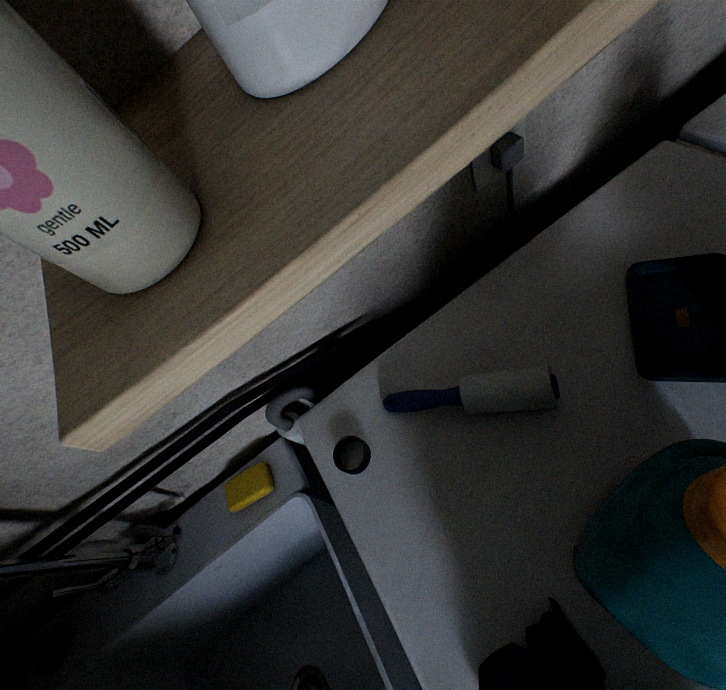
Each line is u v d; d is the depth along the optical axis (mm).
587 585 313
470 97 169
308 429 618
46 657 744
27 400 471
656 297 495
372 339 725
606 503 311
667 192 556
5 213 159
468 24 189
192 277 196
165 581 721
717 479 193
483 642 430
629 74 585
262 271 177
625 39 540
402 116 183
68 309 226
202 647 958
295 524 769
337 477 565
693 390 451
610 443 457
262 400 638
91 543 734
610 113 620
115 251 182
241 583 829
